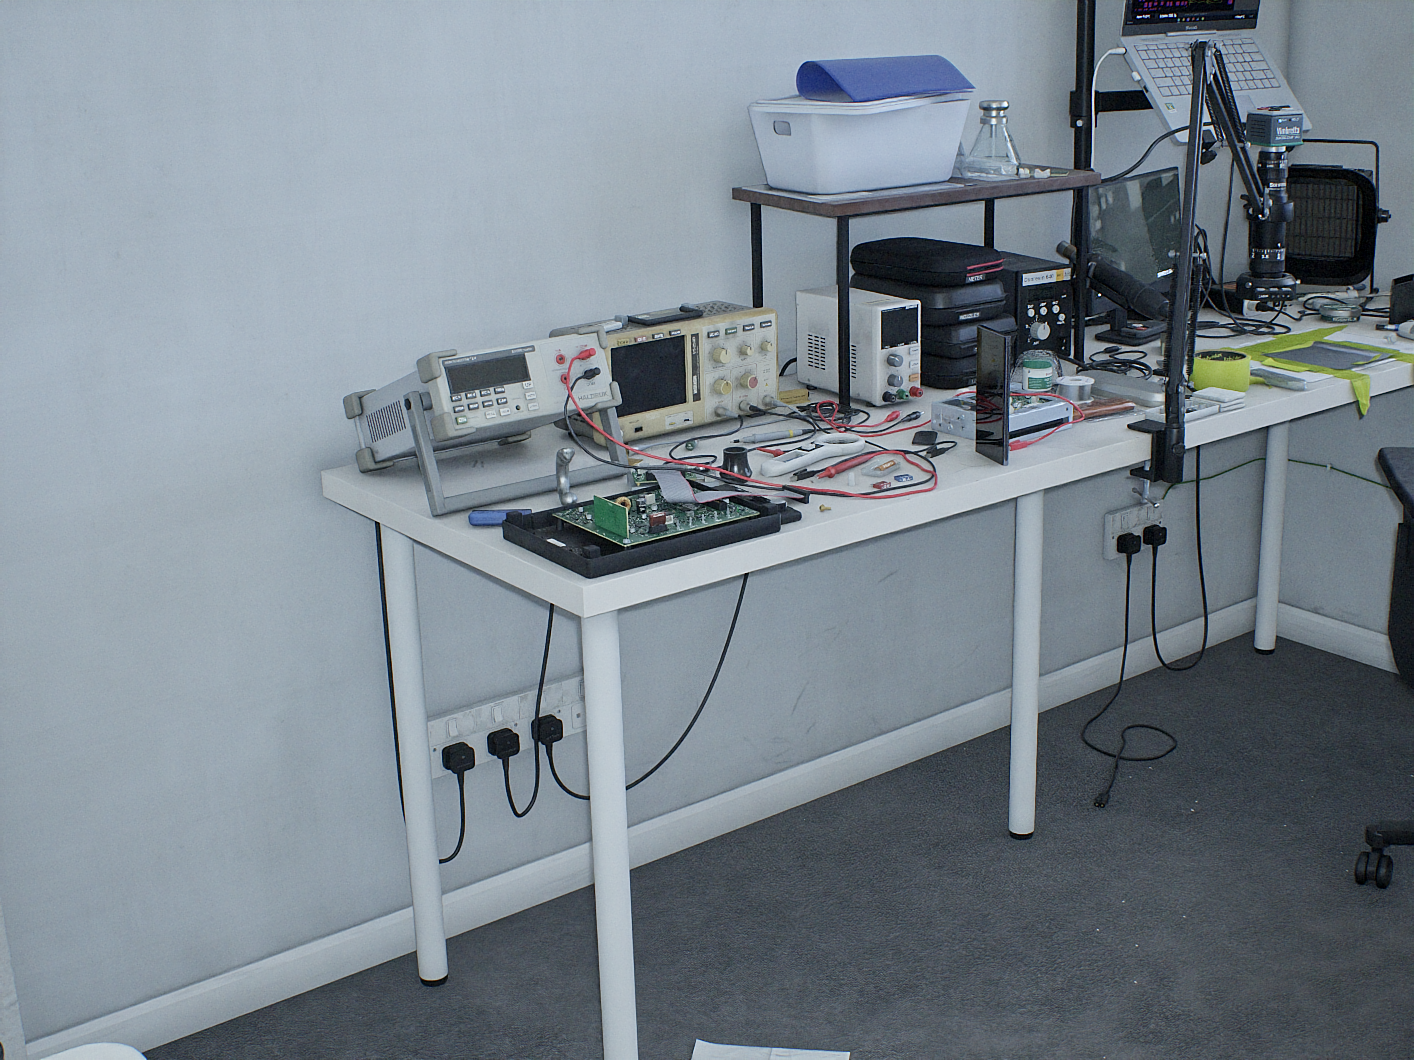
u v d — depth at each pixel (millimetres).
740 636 2911
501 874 2715
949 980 2526
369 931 2587
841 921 2689
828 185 2543
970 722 3276
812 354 2691
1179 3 3022
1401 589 2524
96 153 2129
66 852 2294
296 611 2421
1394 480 2473
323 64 2277
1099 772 3140
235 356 2291
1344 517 3552
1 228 2081
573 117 2516
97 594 2247
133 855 2351
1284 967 2527
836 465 2279
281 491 2370
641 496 2126
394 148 2362
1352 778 3085
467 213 2448
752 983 2535
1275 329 3036
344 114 2309
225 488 2321
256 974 2488
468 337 2490
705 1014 2464
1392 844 2717
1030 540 2766
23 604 2192
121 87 2130
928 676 3200
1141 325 2990
